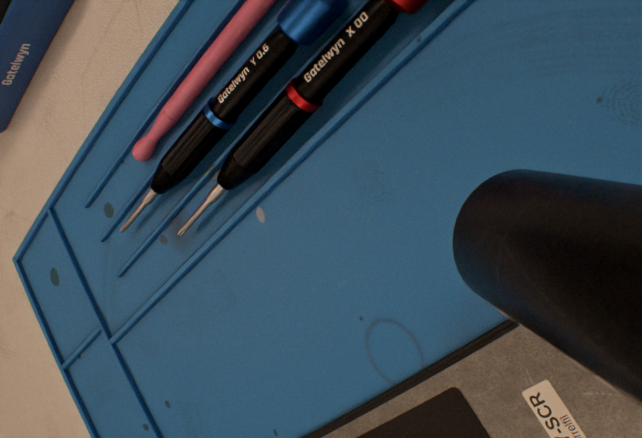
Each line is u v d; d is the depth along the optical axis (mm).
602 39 132
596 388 141
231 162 191
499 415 157
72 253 277
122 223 250
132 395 262
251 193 203
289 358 202
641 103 129
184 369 237
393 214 172
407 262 171
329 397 194
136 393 257
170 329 239
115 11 242
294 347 200
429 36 156
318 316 192
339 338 188
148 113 231
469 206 74
